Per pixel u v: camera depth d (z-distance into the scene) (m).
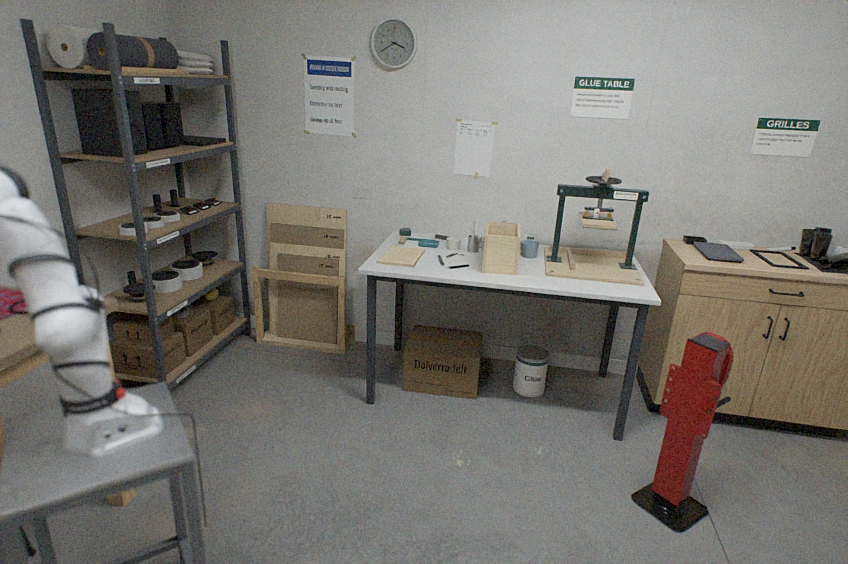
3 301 1.894
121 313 2.990
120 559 1.790
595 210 2.700
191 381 3.067
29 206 1.190
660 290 2.996
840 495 2.432
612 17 2.719
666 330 2.804
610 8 2.708
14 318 1.782
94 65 2.425
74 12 2.496
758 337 2.671
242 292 3.523
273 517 2.157
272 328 3.572
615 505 2.303
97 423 1.356
